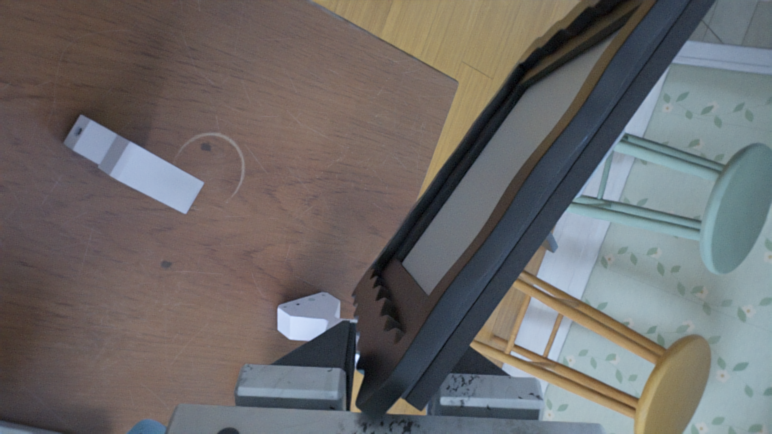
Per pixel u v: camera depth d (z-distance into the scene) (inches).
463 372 7.78
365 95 24.00
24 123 17.11
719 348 72.48
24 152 17.30
